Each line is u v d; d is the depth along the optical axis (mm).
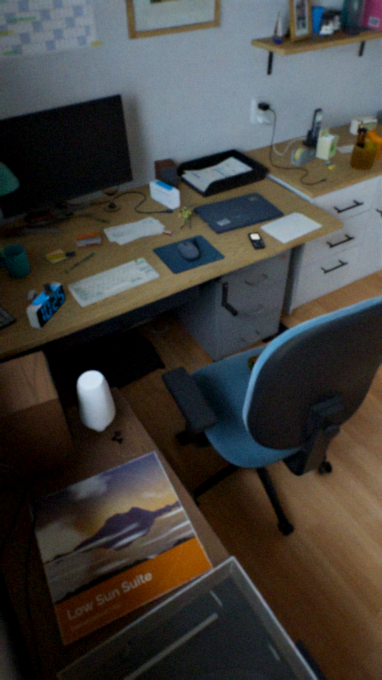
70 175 1787
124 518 1056
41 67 1754
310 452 1376
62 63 1784
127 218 2013
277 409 1210
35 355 1081
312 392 1200
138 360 2304
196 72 2089
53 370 2359
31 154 1669
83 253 1822
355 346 1135
